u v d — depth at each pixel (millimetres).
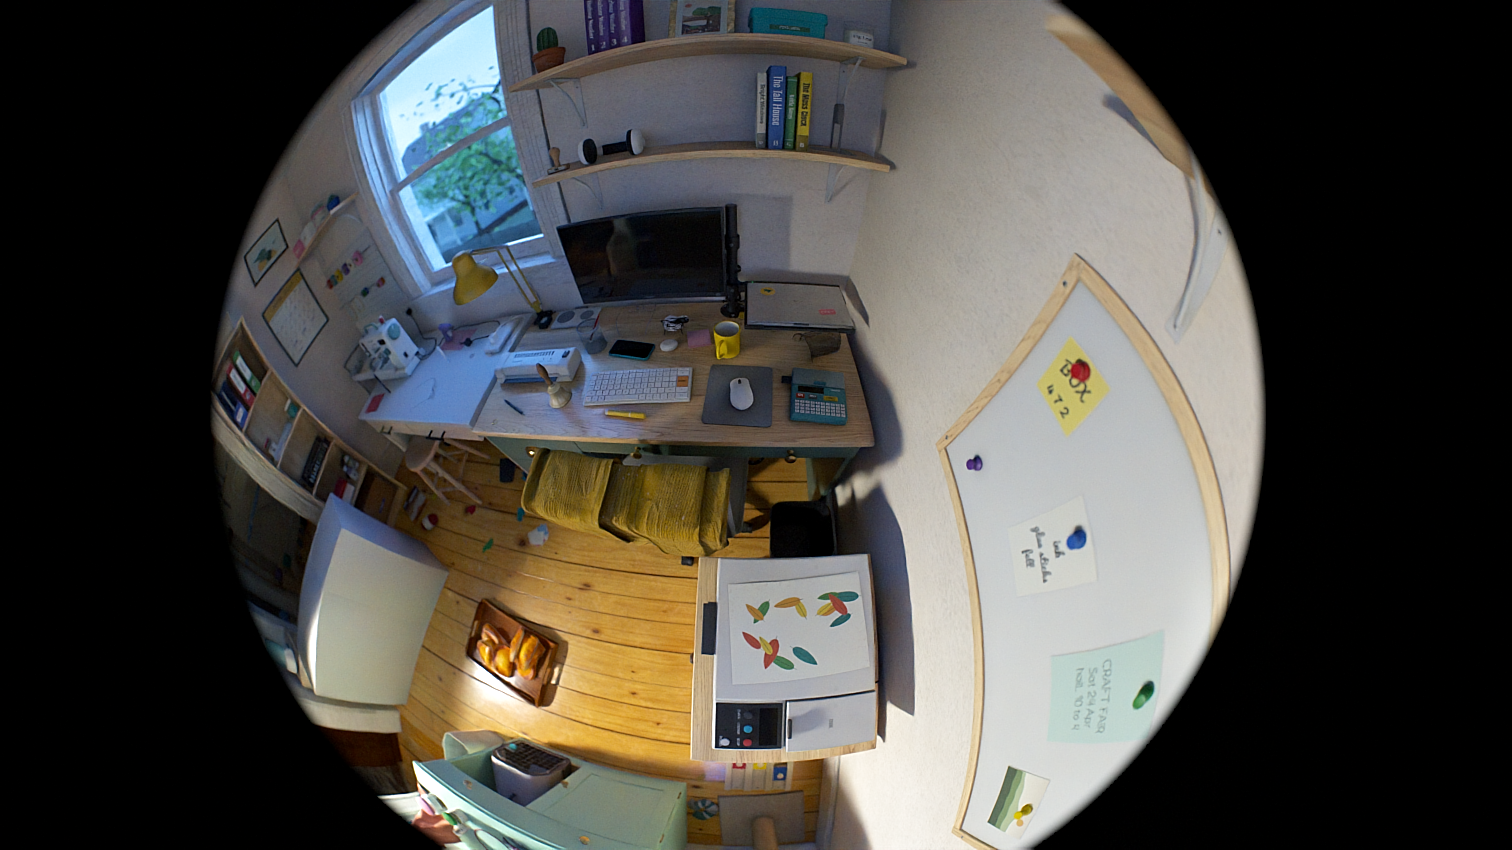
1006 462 339
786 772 701
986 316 384
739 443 812
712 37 319
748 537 1369
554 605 1145
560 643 1042
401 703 507
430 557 1117
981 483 391
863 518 913
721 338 908
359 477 993
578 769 597
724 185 805
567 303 1170
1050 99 104
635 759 741
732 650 507
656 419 849
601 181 765
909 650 511
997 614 292
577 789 458
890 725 465
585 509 536
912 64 331
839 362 970
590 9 216
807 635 521
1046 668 165
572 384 929
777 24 302
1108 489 162
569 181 747
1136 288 114
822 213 867
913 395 643
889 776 355
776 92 450
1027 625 229
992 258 345
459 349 1054
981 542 370
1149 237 75
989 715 212
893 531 702
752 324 865
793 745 380
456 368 986
